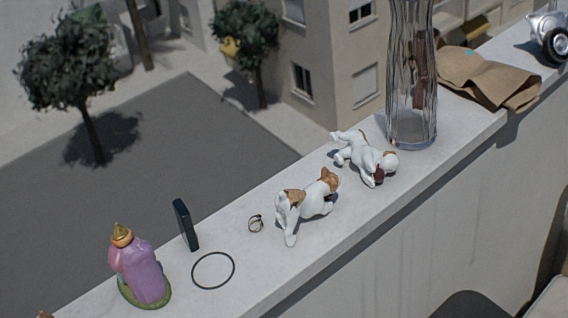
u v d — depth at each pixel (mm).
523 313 1383
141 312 570
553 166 1079
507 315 848
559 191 1177
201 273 606
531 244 1179
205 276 602
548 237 1258
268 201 690
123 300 587
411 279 822
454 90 841
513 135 874
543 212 1150
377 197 667
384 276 761
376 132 778
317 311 682
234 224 665
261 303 568
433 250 833
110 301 588
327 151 758
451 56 893
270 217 666
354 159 696
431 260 843
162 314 565
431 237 811
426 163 706
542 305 1142
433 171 696
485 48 942
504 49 931
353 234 630
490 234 973
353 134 719
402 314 852
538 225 1161
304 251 612
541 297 1167
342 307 718
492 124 761
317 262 605
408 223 746
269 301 576
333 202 671
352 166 723
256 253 620
